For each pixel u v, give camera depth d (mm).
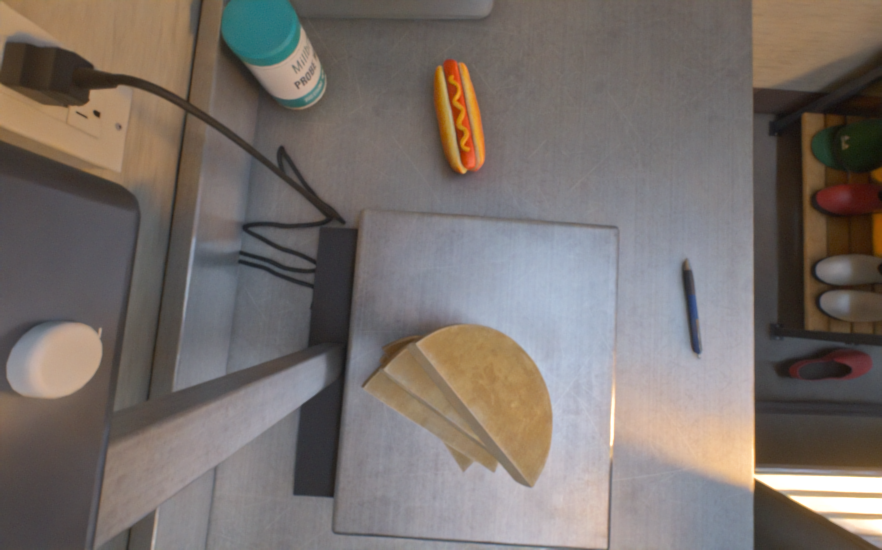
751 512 500
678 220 533
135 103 372
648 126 545
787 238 1431
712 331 520
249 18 426
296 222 528
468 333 294
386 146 539
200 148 433
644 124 545
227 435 221
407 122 542
